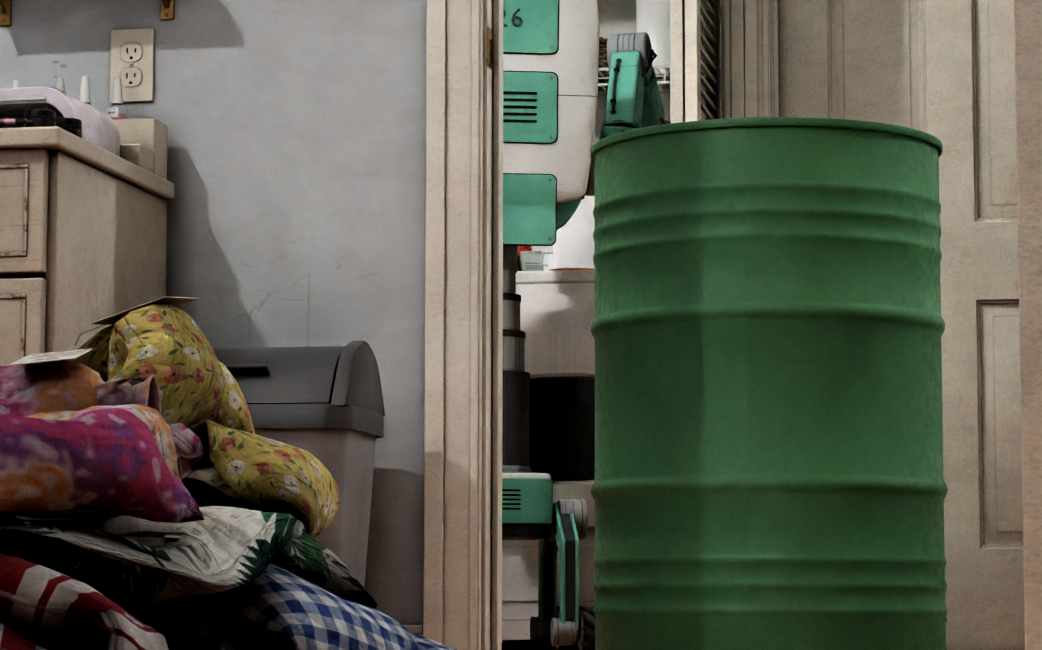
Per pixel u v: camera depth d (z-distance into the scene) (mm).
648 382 4192
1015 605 5818
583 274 6272
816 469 4092
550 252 6881
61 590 1259
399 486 3903
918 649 4158
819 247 4130
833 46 6033
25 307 3503
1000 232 5908
